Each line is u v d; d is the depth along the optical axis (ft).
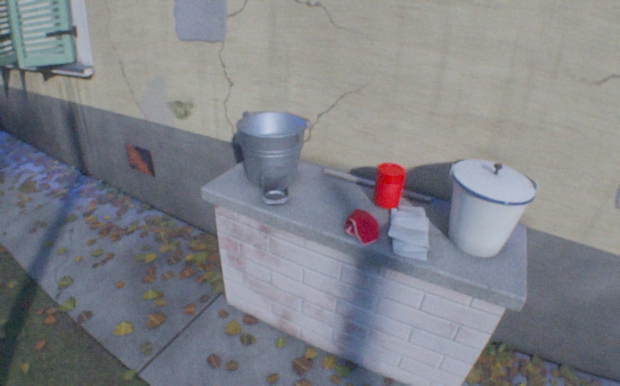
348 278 3.424
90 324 4.176
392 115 3.627
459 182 2.761
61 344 3.830
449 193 3.678
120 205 6.616
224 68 4.405
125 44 5.135
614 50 2.302
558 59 2.596
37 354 3.632
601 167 2.749
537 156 3.045
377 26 3.286
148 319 4.346
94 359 3.733
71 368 3.566
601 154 2.707
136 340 4.064
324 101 3.941
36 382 3.303
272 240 3.714
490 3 2.689
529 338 3.885
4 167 7.888
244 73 4.292
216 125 4.901
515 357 3.938
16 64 7.171
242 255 4.084
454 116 3.308
